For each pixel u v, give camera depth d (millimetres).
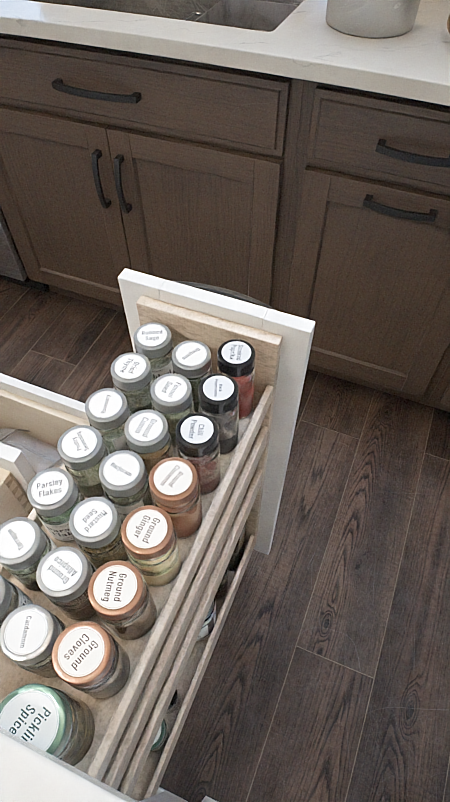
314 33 918
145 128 1104
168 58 983
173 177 1178
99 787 280
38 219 1464
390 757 1035
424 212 1002
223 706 1092
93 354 1680
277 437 759
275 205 1122
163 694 628
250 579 1252
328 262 1193
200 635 940
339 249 1155
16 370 1642
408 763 1028
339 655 1150
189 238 1302
